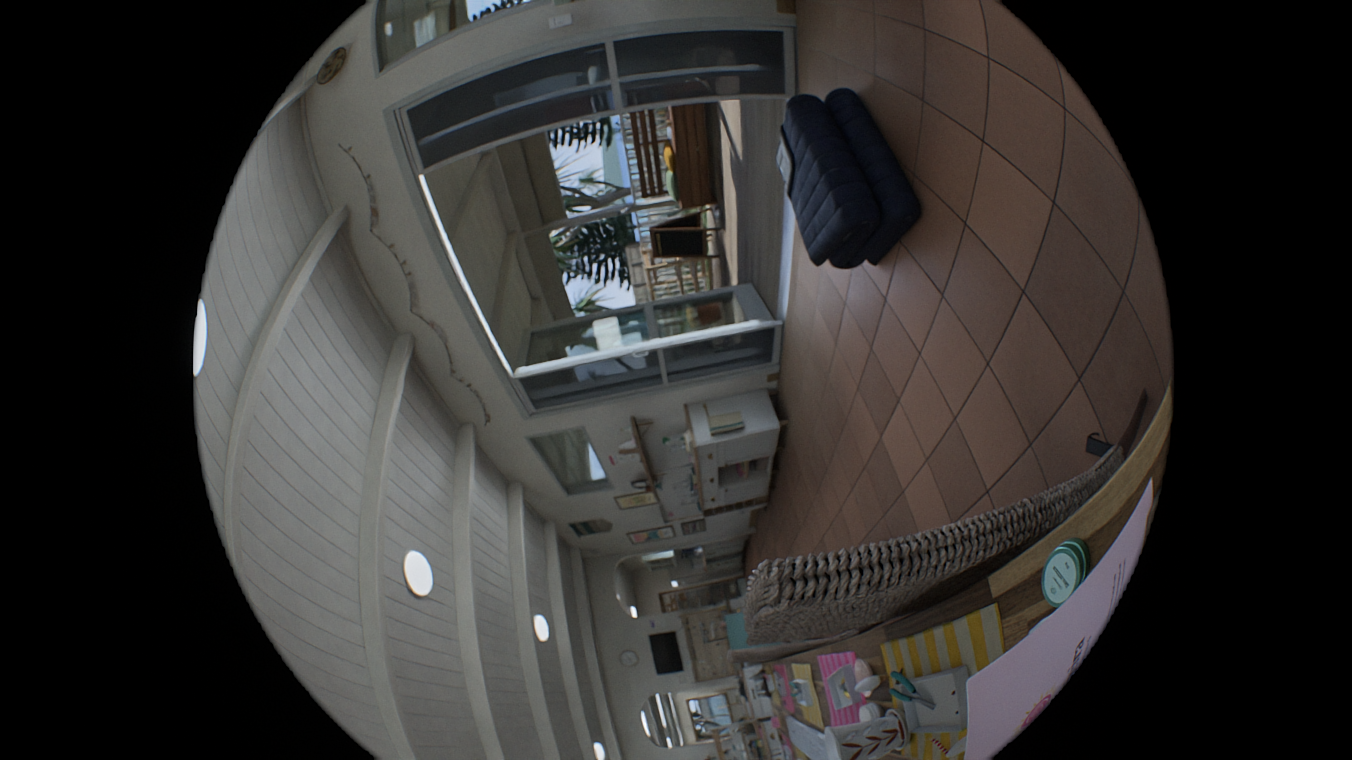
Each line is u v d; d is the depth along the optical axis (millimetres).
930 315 1543
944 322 1453
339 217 1838
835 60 1545
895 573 372
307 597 1126
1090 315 673
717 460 4188
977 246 1139
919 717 450
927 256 1461
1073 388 792
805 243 1821
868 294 2049
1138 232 342
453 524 3165
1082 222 607
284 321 1332
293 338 1555
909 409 1851
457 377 3317
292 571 1094
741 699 3852
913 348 1729
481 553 3537
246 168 678
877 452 2267
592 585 6775
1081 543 198
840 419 2761
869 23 1133
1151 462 109
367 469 2137
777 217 3127
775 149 2747
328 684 828
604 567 6971
